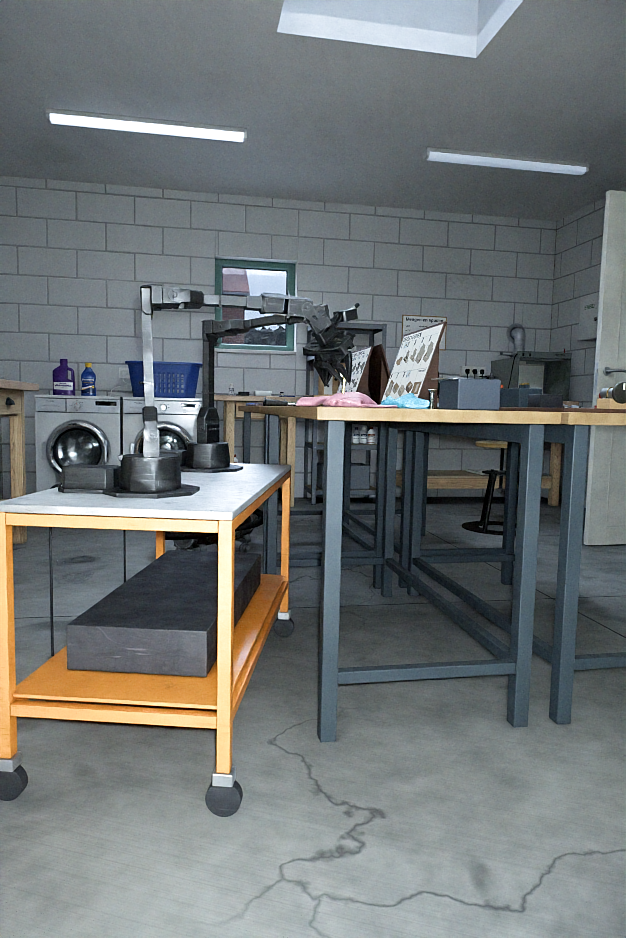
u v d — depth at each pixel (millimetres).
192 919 986
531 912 1015
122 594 1590
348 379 1555
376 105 3673
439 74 3319
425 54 3136
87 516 1200
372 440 5384
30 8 2837
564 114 3733
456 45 3133
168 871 1087
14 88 3566
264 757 1447
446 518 4714
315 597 2677
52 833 1176
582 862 1130
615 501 3844
